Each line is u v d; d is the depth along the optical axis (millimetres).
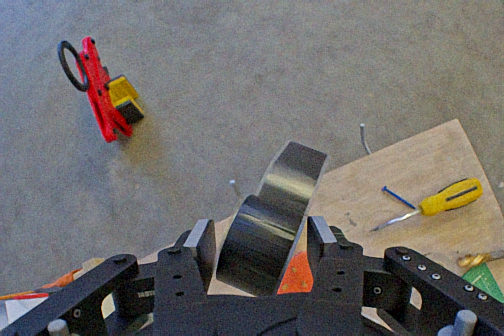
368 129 1262
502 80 1239
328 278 81
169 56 1319
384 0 1283
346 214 459
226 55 1305
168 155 1298
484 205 449
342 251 109
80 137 1324
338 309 64
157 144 1303
